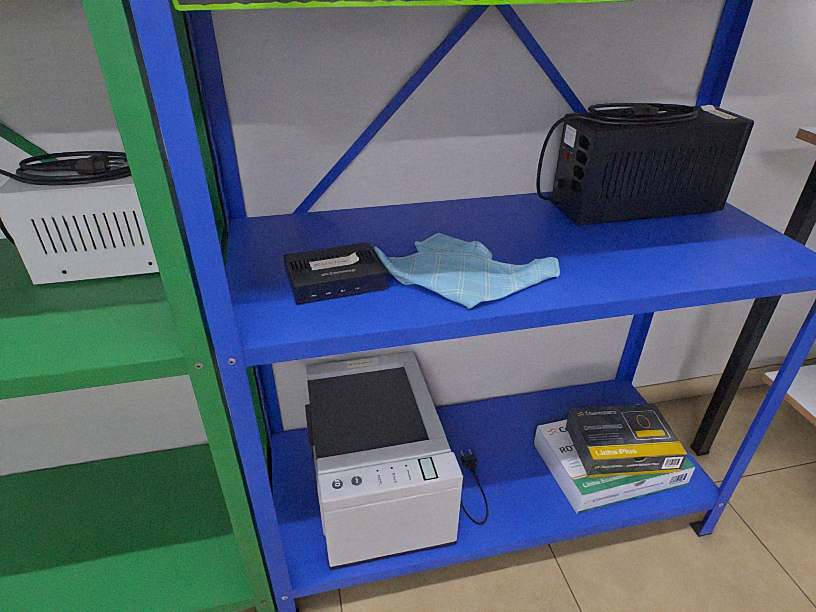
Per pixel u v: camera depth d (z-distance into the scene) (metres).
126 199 0.735
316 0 0.465
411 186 1.018
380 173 0.991
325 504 0.887
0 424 1.108
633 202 0.937
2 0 0.739
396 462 0.949
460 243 0.889
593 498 1.080
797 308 1.452
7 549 1.027
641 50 0.971
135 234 0.764
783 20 0.998
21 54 0.776
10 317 0.713
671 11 0.944
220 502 1.115
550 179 1.074
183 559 1.012
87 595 0.956
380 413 1.066
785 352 1.546
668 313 1.355
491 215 0.982
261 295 0.760
